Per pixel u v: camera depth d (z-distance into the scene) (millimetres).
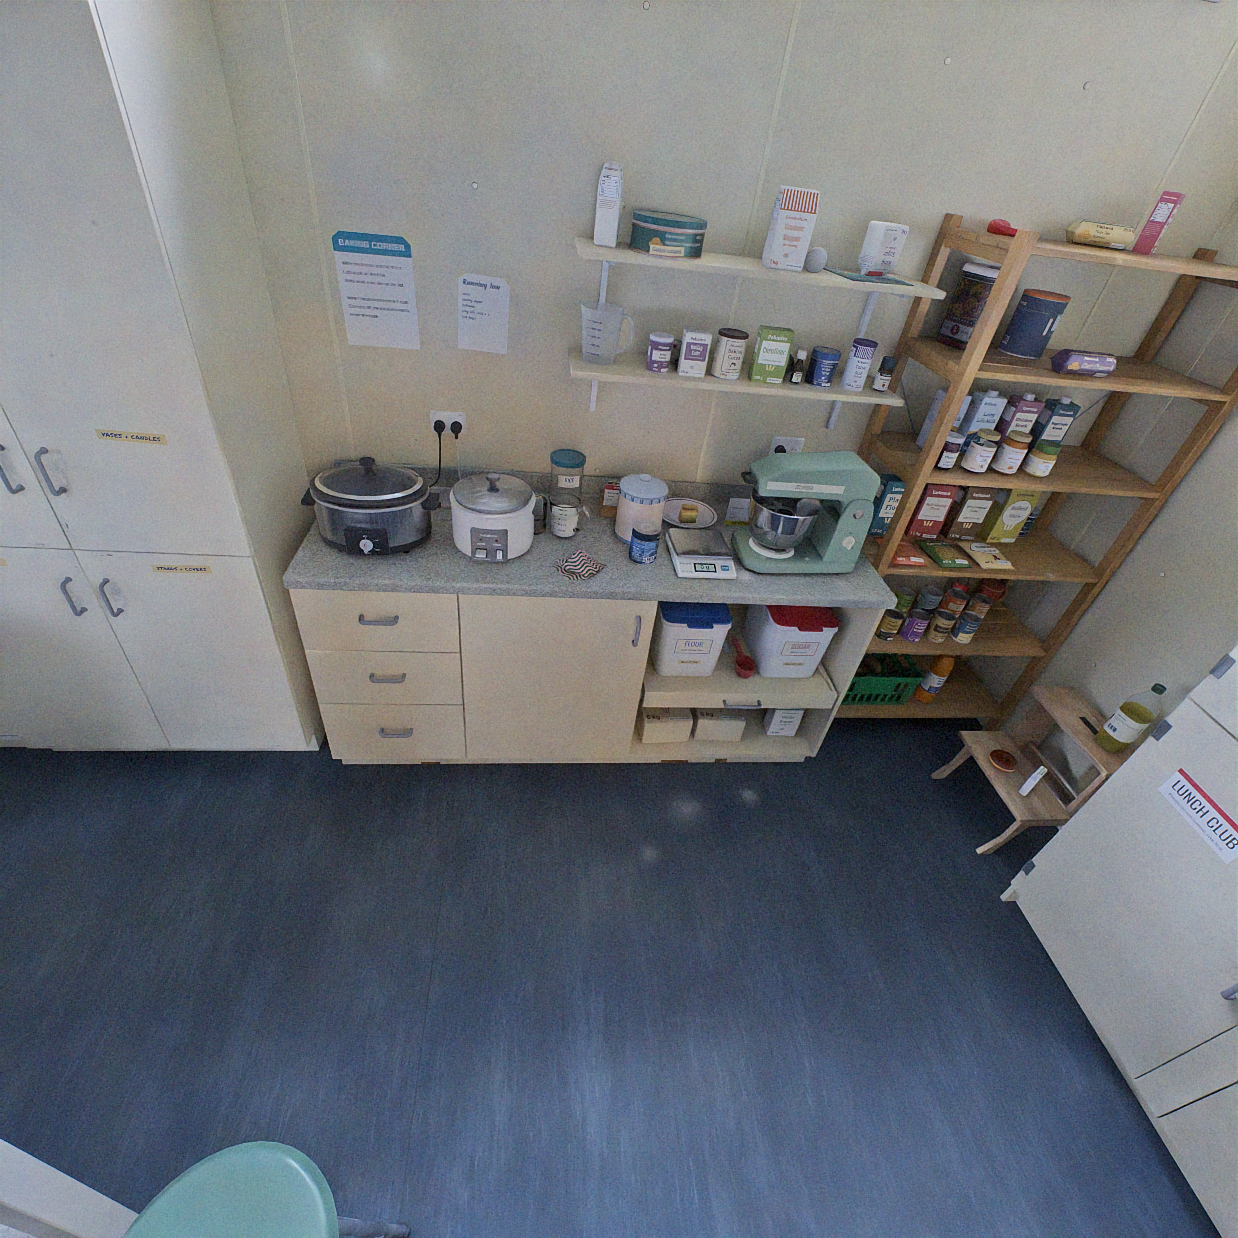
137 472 1531
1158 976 1600
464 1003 1712
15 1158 951
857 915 2045
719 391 2071
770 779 2452
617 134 1623
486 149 1616
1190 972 1524
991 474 1982
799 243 1650
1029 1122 1642
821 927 1999
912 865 2217
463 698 2055
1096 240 1779
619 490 1955
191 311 1368
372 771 2271
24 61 1071
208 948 1747
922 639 2426
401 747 2146
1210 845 1487
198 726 2081
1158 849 1609
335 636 1821
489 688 2012
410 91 1531
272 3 1415
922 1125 1610
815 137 1668
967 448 2107
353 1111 1502
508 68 1522
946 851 2280
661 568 1914
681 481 2251
